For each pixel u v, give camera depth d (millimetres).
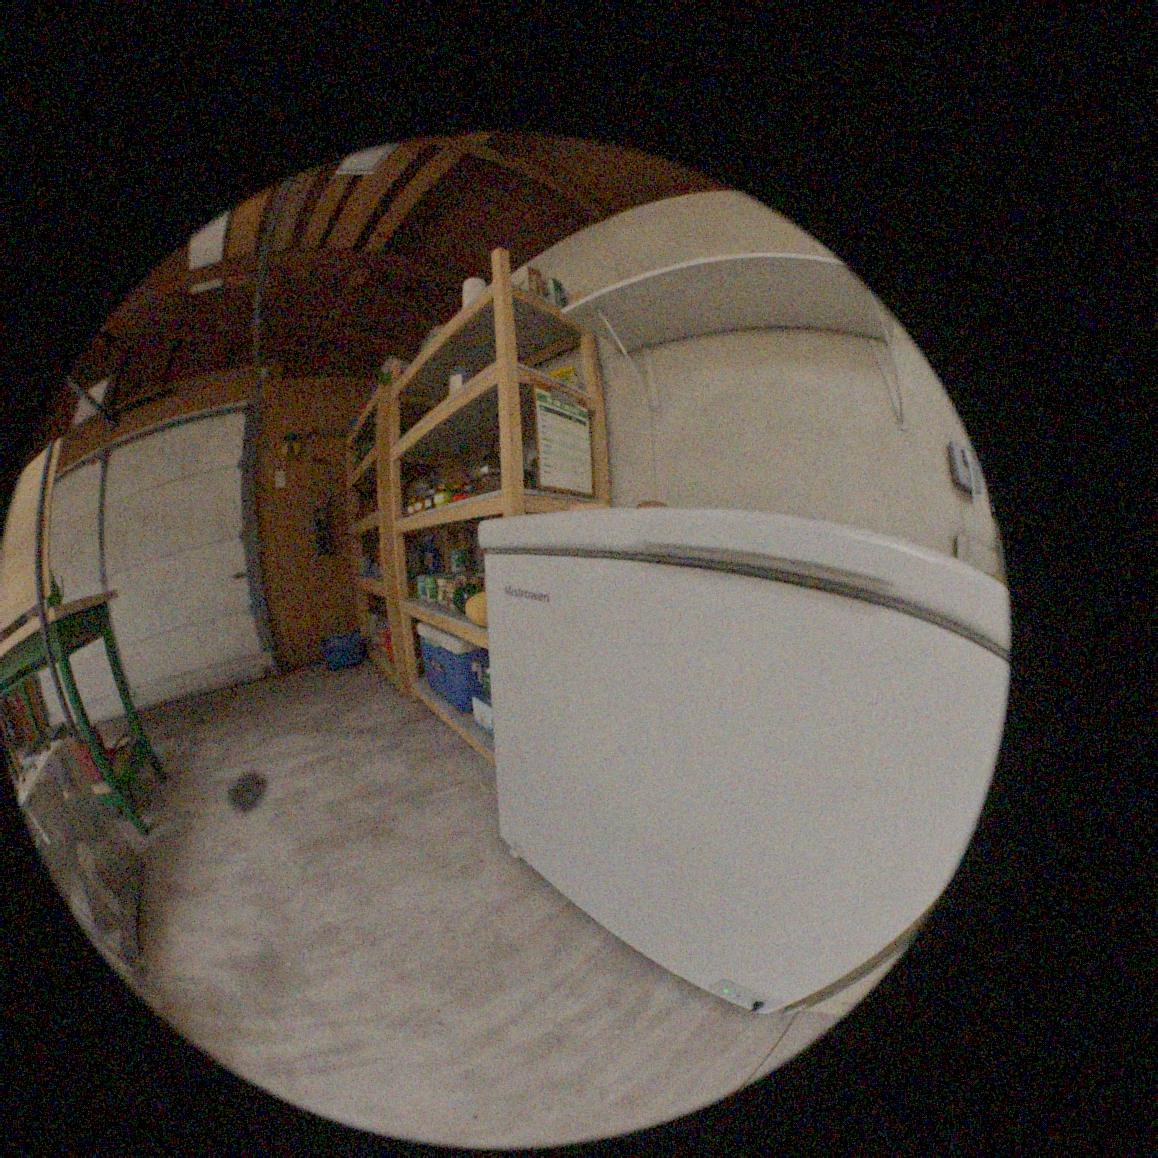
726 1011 166
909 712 90
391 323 1310
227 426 1267
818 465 386
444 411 831
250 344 1099
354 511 2062
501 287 475
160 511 1124
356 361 1700
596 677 403
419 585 1428
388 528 1425
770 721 222
